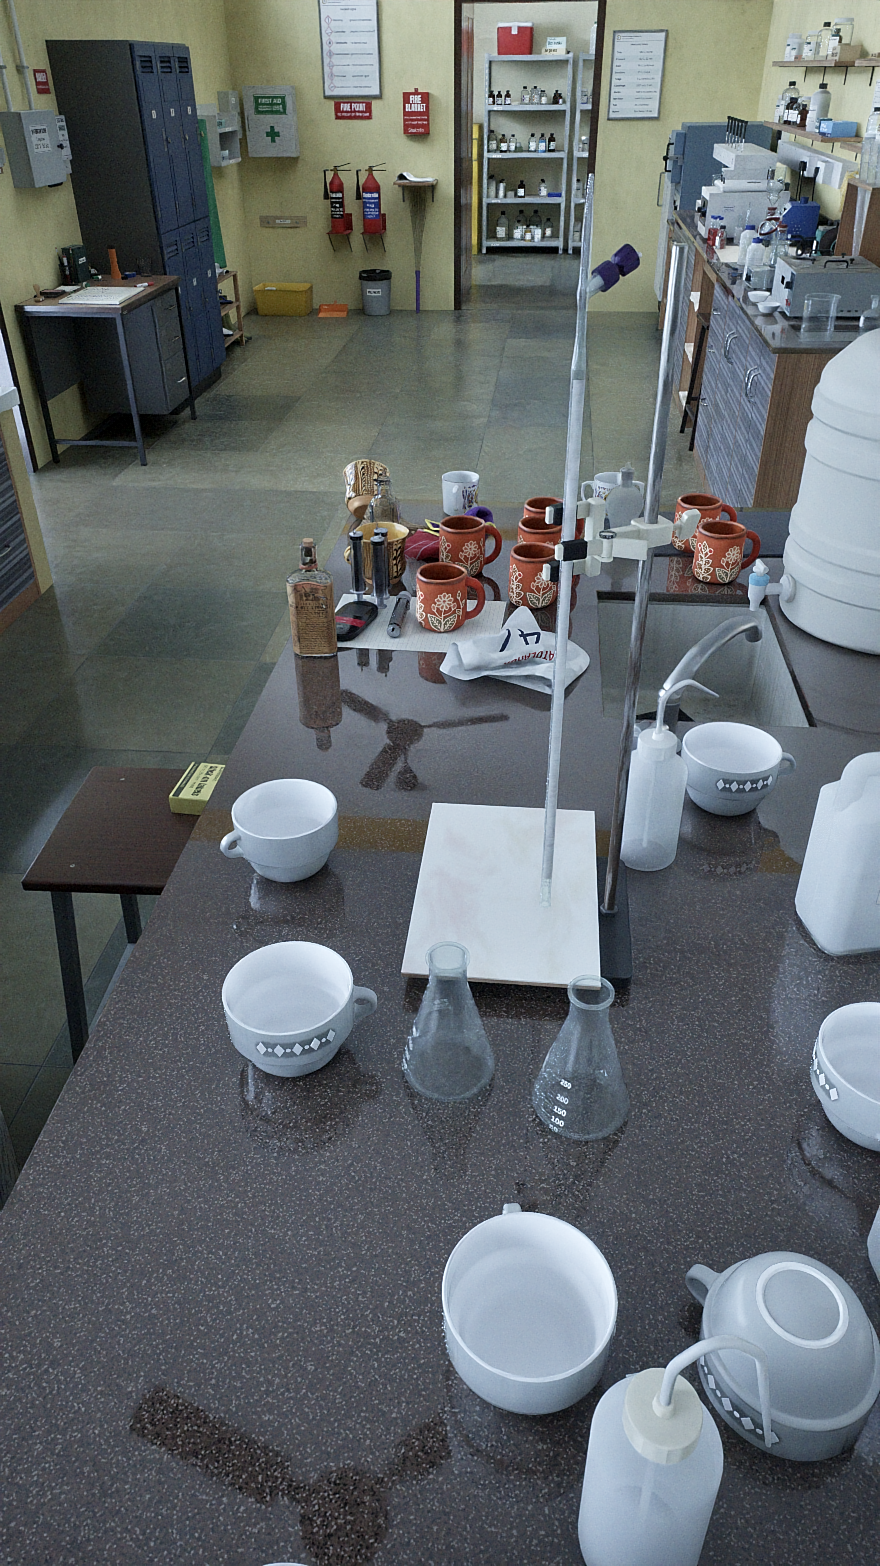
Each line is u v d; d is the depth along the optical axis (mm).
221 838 1301
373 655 1710
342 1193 886
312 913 1182
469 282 9847
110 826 1799
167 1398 753
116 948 2451
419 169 8504
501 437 5886
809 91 6387
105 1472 714
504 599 1889
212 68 7859
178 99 5965
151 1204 880
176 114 5944
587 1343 761
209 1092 975
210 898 1206
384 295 8803
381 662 1689
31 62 5230
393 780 1405
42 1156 920
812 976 1094
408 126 8296
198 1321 798
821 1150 919
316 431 6013
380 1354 776
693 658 1413
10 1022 2263
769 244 5630
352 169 8552
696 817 1329
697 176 7324
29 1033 2237
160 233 5787
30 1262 839
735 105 8068
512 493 5100
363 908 1189
